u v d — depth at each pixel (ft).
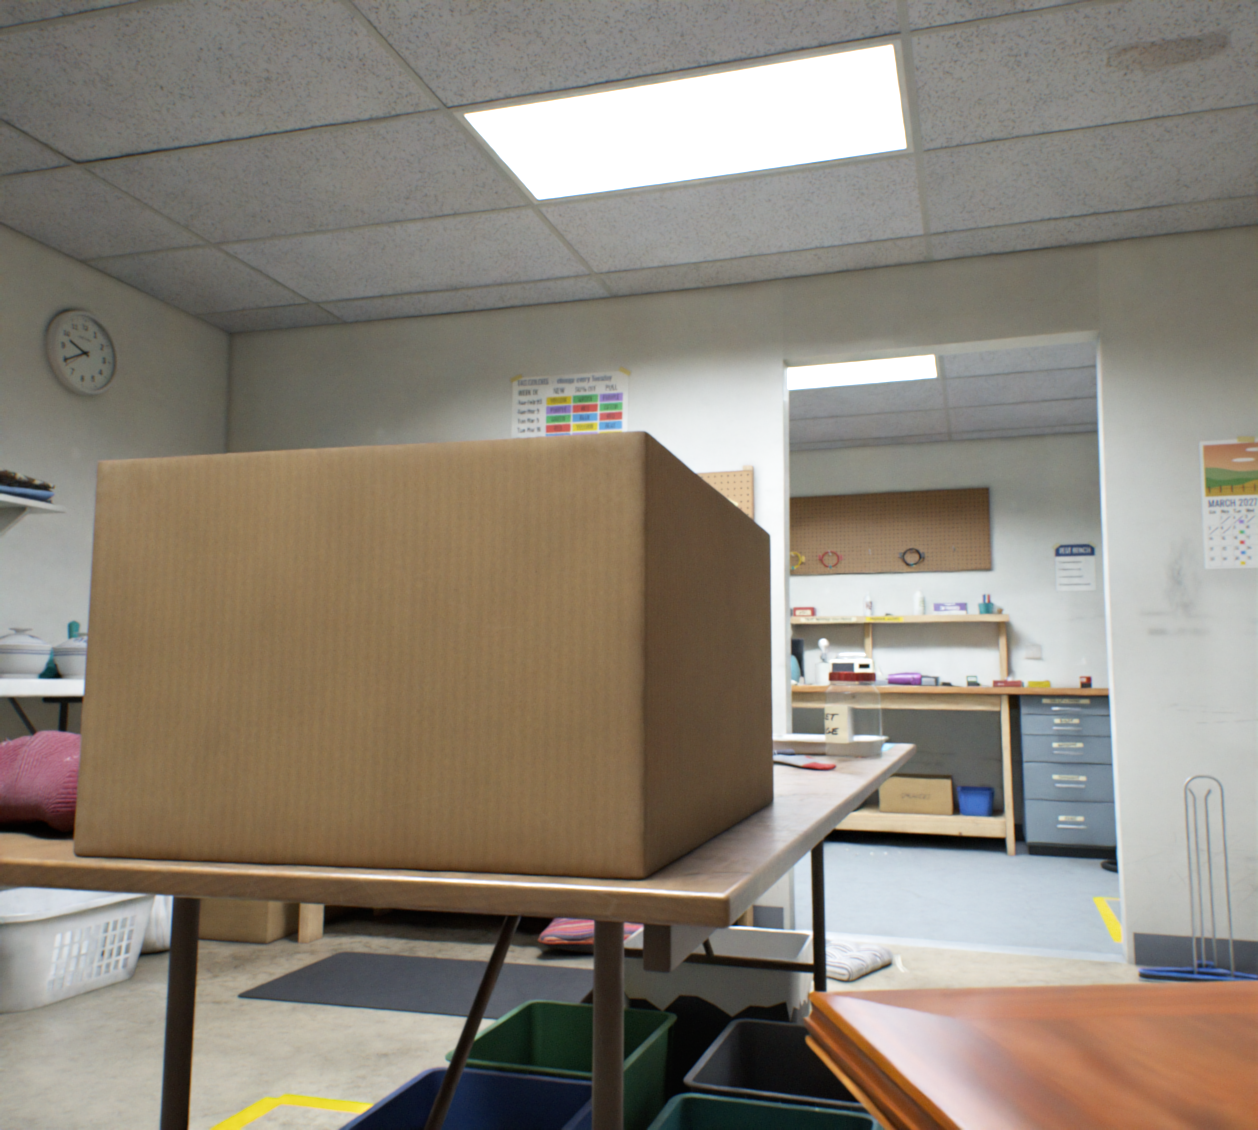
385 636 2.317
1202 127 10.304
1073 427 21.760
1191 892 11.339
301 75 9.447
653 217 12.130
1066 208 11.986
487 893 2.124
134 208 12.057
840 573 23.201
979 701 20.132
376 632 2.323
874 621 22.210
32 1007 10.145
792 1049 6.637
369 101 9.844
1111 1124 0.909
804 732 23.076
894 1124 1.033
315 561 2.380
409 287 14.276
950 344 13.264
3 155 10.898
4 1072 8.495
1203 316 12.483
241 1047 9.053
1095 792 19.466
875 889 16.185
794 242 12.806
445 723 2.262
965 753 22.139
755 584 3.389
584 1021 7.014
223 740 2.398
